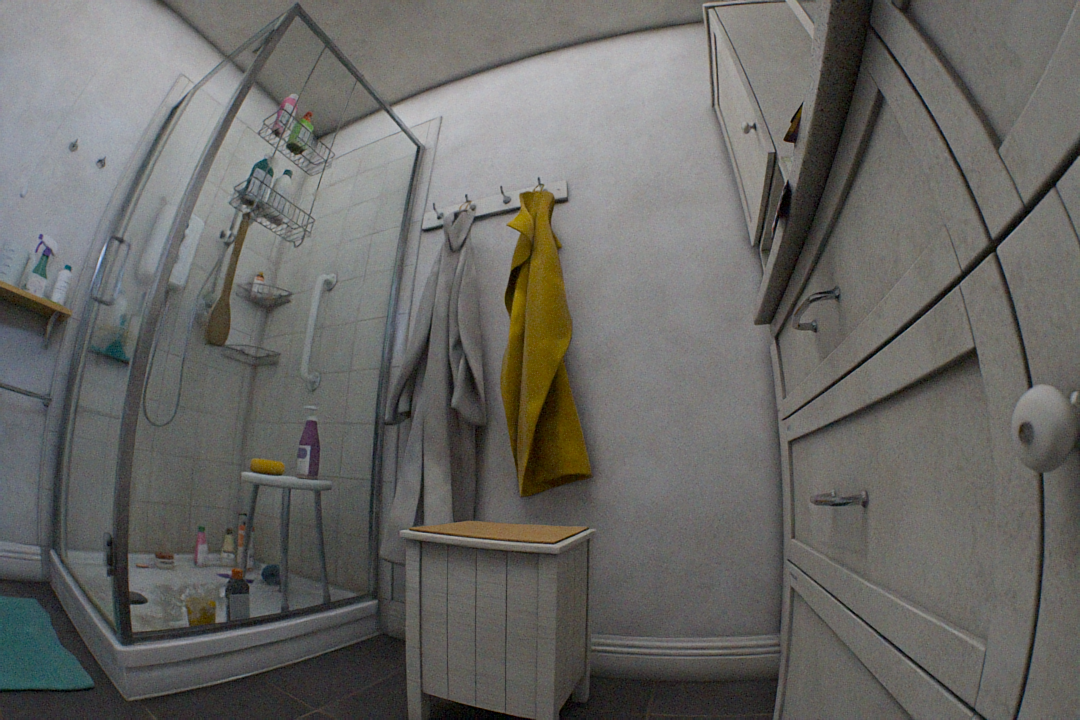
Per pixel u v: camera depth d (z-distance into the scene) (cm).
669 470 111.2
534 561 74.0
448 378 130.1
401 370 130.4
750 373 110.4
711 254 123.3
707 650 92.5
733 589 96.2
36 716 22.6
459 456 129.0
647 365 121.3
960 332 16.0
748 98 84.0
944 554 17.1
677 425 113.8
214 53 146.7
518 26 162.1
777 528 96.9
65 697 32.8
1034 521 9.4
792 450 59.5
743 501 102.1
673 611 99.8
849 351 33.4
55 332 91.7
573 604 81.5
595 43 167.5
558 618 70.1
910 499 22.5
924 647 16.1
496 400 134.6
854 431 34.2
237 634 75.7
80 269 101.1
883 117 20.6
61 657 42.5
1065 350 8.2
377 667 96.8
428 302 134.1
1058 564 7.3
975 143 11.8
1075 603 5.7
